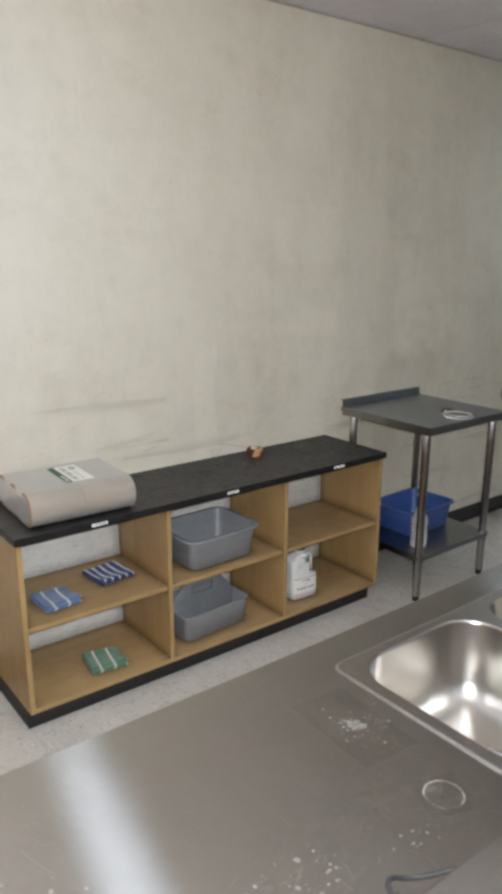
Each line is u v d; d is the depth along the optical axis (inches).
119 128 110.74
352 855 39.66
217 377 131.94
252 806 43.23
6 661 109.60
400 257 154.04
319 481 152.56
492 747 59.70
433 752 47.92
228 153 123.29
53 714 108.63
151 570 117.98
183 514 132.97
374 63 138.41
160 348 123.48
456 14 127.86
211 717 51.54
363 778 45.56
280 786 44.88
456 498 185.16
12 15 97.99
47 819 42.09
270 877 38.24
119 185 112.75
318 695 54.13
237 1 118.06
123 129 111.16
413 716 51.47
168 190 118.02
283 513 126.32
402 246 153.70
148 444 126.12
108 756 47.47
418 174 152.03
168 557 112.89
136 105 111.57
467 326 172.89
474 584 72.05
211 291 127.22
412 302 159.32
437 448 175.88
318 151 134.81
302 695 54.13
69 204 108.63
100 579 114.46
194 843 40.47
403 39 141.55
